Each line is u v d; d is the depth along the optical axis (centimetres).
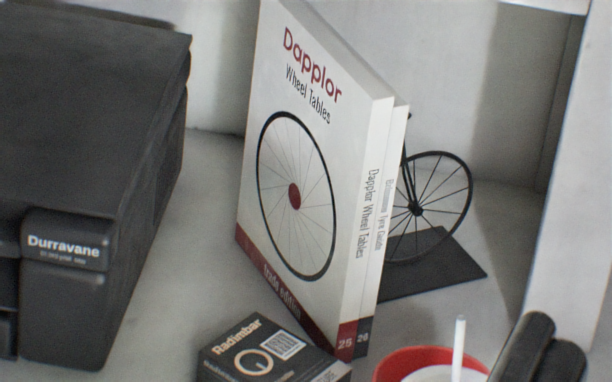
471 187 171.1
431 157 187.7
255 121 163.8
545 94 181.9
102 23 171.0
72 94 157.4
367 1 178.8
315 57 150.7
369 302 156.2
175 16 182.6
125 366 154.6
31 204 145.5
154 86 160.1
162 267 167.5
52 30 167.6
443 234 177.6
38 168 148.1
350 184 148.8
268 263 166.6
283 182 160.6
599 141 152.4
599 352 165.0
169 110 163.6
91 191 146.8
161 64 163.9
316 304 158.7
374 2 178.8
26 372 152.2
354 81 145.1
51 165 148.5
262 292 166.2
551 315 162.9
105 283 146.7
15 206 147.4
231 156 185.5
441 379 127.8
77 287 146.7
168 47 167.9
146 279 165.6
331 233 153.6
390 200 150.5
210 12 181.8
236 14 181.6
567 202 156.1
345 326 155.9
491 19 178.1
